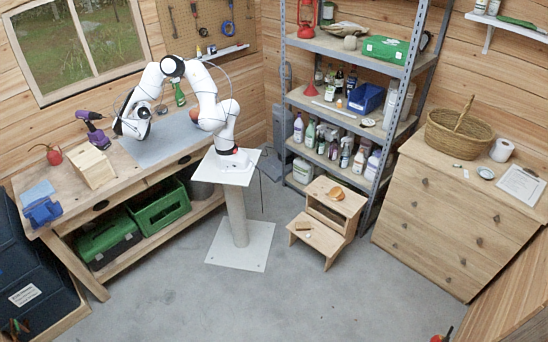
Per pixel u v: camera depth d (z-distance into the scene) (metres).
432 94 1.734
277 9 2.265
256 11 2.362
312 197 2.136
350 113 1.909
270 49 2.553
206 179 1.617
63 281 1.670
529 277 1.089
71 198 1.452
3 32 1.227
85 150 1.526
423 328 1.749
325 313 1.855
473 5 1.324
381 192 2.458
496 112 1.506
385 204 1.911
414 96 1.828
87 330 1.754
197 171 1.671
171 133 1.887
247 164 1.668
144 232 1.972
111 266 1.854
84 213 1.519
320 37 1.807
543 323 0.838
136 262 2.156
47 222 1.251
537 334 0.873
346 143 2.002
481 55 1.422
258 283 2.023
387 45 1.432
